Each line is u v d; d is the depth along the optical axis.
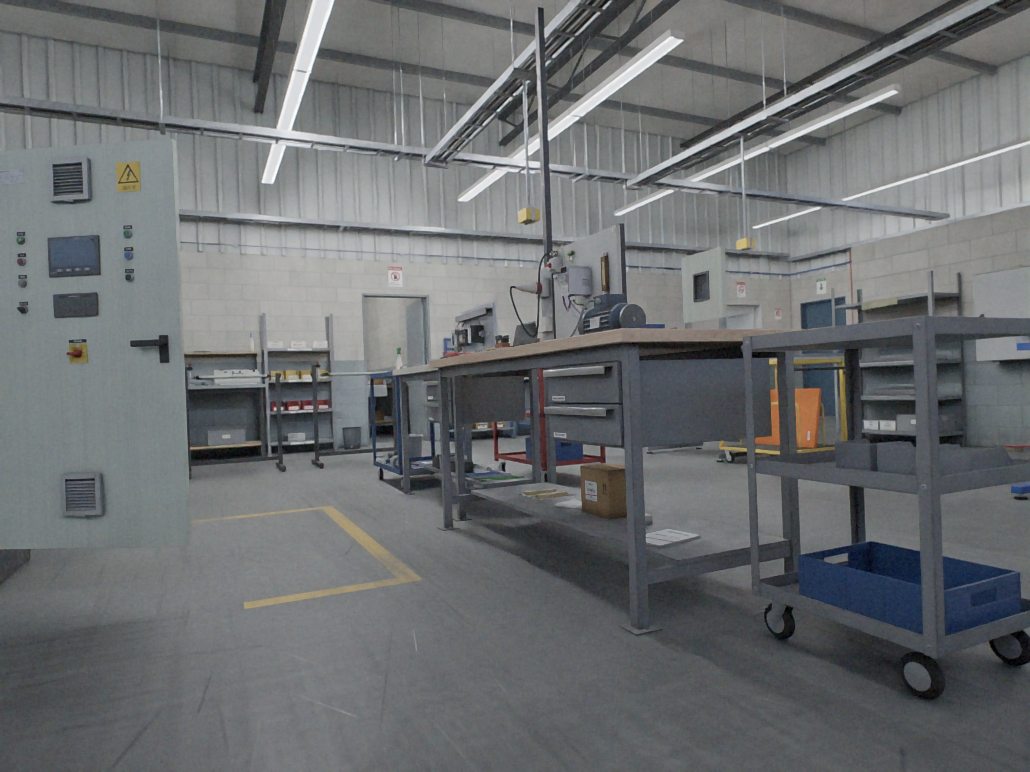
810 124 6.811
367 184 9.263
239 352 8.335
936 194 10.156
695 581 2.441
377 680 1.702
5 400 2.476
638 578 1.972
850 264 11.510
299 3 7.196
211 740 1.434
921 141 10.336
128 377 2.435
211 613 2.284
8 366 2.474
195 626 2.159
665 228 11.464
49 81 7.673
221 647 1.968
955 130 9.871
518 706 1.535
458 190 9.809
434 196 9.681
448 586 2.494
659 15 6.705
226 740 1.432
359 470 6.363
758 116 5.554
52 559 3.172
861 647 1.794
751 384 1.877
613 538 2.364
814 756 1.288
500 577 2.587
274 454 8.480
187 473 2.432
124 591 2.590
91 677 1.788
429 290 9.629
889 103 10.454
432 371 4.126
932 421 1.427
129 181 2.429
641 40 8.245
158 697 1.652
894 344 1.858
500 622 2.090
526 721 1.465
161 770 1.325
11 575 2.900
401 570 2.741
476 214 9.959
